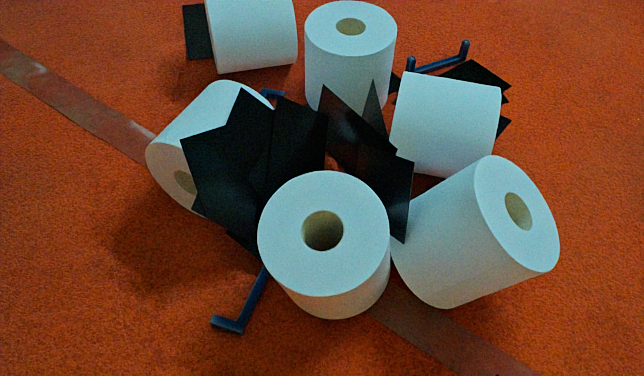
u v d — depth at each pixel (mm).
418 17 922
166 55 844
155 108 769
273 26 744
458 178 510
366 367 540
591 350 556
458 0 957
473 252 482
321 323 569
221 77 814
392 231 549
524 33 898
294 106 636
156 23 897
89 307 575
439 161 630
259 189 592
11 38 864
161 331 560
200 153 549
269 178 600
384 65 703
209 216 552
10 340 551
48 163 700
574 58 859
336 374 535
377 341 557
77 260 611
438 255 506
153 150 593
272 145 608
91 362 538
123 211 655
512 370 540
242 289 592
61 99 775
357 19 715
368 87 714
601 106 789
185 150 539
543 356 551
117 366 536
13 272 600
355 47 678
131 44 860
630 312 583
